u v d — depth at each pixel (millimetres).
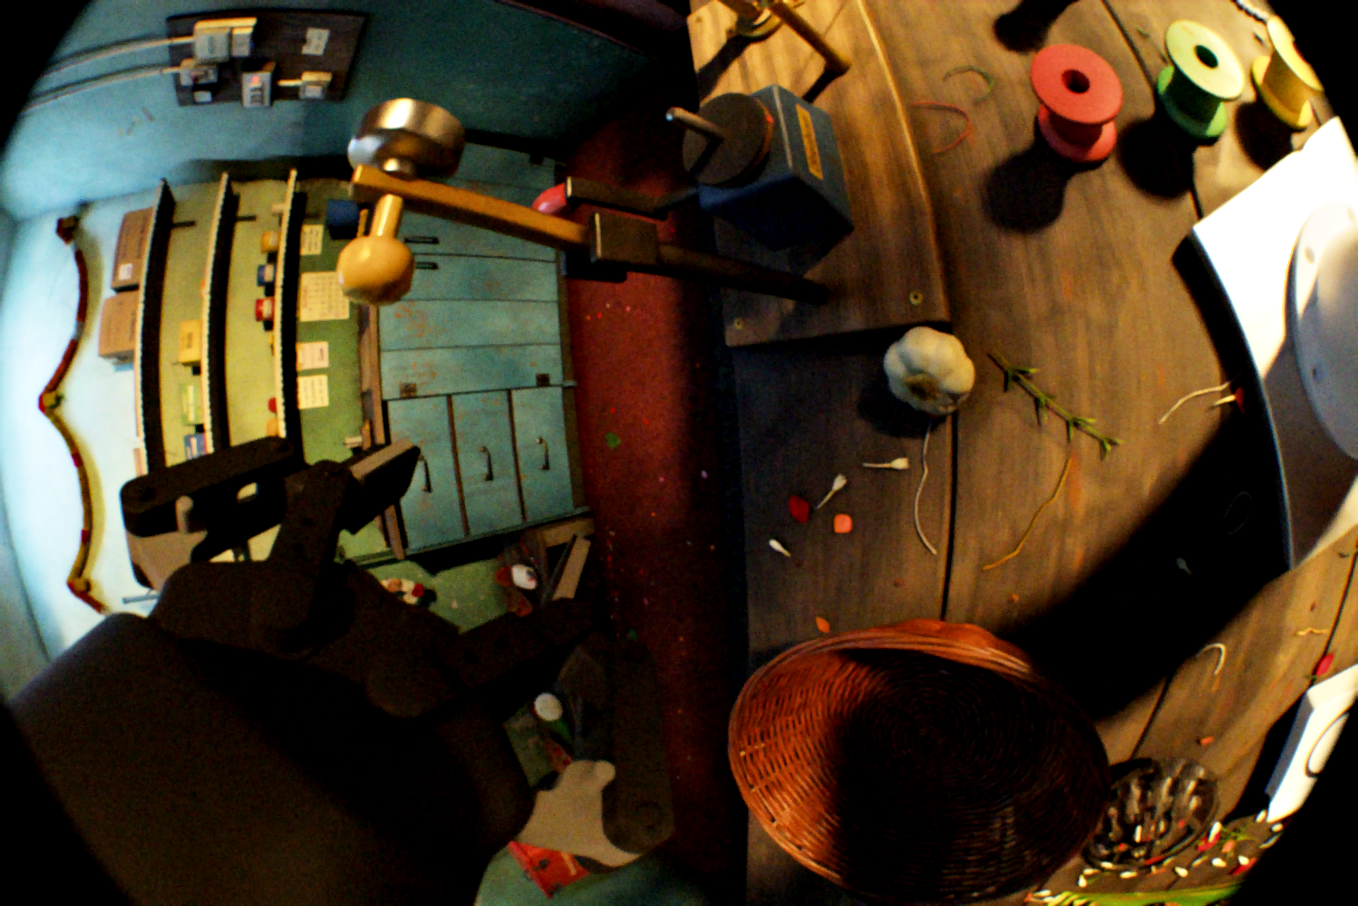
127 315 678
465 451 1446
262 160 1014
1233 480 98
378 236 91
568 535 1731
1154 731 113
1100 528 161
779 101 181
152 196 738
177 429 974
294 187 1131
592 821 63
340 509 92
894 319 223
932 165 204
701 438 1348
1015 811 163
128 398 792
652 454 1513
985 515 212
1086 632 163
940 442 229
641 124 1366
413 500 1312
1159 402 133
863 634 192
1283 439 66
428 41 816
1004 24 139
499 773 59
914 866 181
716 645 1401
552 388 1686
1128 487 148
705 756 1517
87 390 623
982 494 213
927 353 193
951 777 211
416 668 62
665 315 1395
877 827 228
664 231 1354
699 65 285
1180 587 120
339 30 617
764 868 358
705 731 1497
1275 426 70
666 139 1294
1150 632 131
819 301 247
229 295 1112
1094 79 92
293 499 78
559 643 98
